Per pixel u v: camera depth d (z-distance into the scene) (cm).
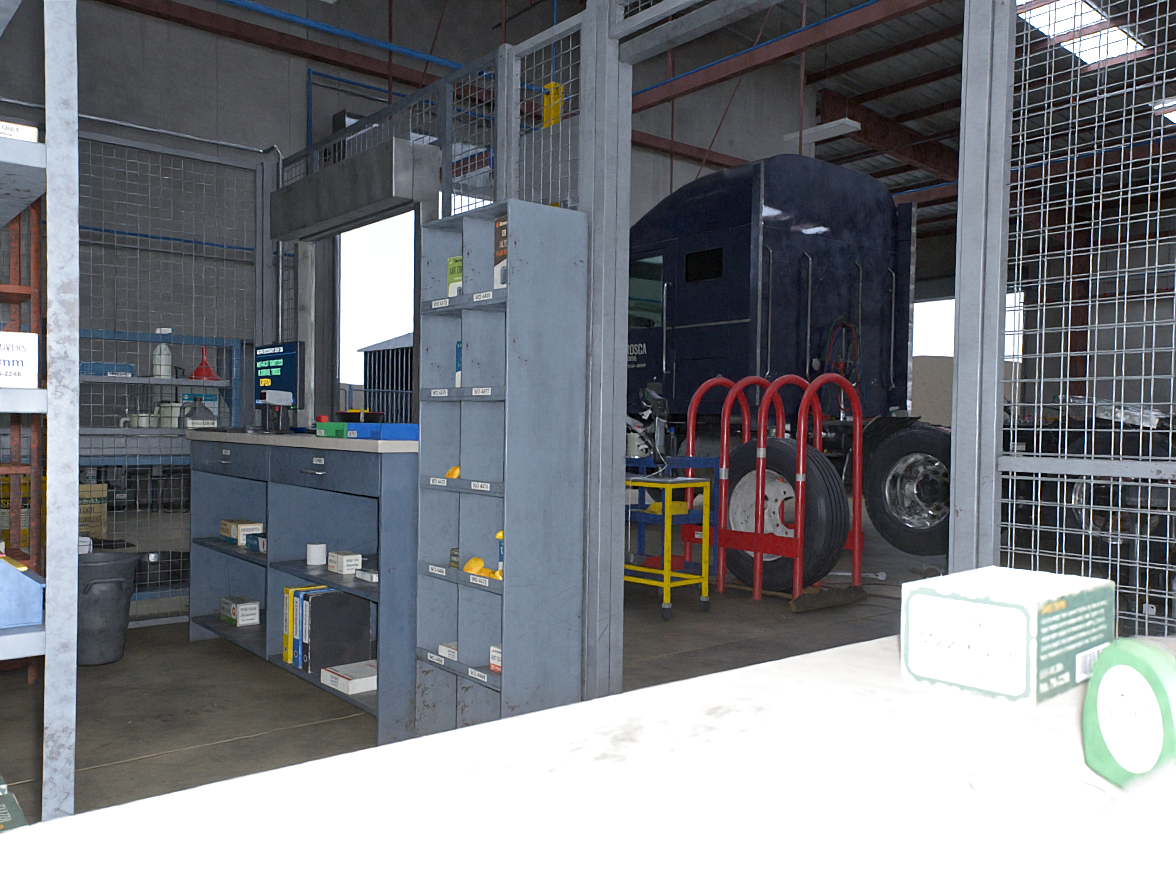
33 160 128.3
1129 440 679.4
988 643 67.7
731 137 1868.2
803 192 948.8
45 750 130.3
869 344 1023.2
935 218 2917.5
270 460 395.0
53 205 129.1
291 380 455.3
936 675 70.4
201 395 1136.5
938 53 1872.9
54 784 131.1
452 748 55.3
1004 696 66.9
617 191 300.9
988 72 202.6
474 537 309.4
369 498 424.6
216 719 352.7
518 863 41.1
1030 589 80.1
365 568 364.6
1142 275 2663.9
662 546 592.4
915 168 2472.1
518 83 338.5
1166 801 16.2
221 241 1269.3
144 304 1212.7
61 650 131.0
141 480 1215.5
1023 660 66.0
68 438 130.8
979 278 203.7
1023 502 198.9
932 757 55.2
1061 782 51.9
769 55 751.8
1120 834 14.8
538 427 292.2
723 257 931.9
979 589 80.8
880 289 1032.7
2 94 1116.0
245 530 451.9
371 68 1375.3
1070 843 14.7
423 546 326.3
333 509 414.2
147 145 465.1
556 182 323.5
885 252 1036.4
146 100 1209.7
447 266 322.9
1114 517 682.0
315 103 1344.8
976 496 204.4
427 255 324.5
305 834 43.8
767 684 69.9
